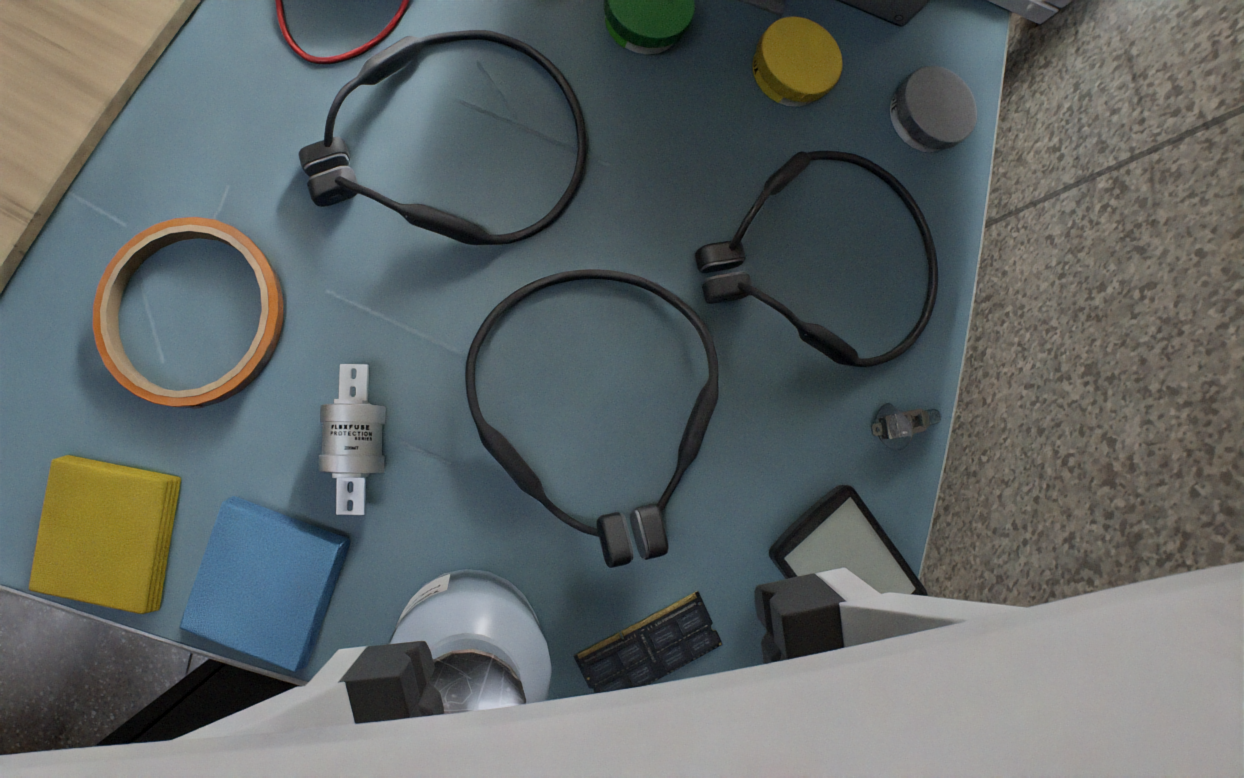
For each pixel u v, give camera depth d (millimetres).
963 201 364
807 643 91
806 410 344
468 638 242
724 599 332
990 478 342
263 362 311
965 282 360
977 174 367
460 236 315
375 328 324
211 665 657
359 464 291
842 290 351
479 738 54
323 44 332
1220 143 253
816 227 352
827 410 345
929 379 353
